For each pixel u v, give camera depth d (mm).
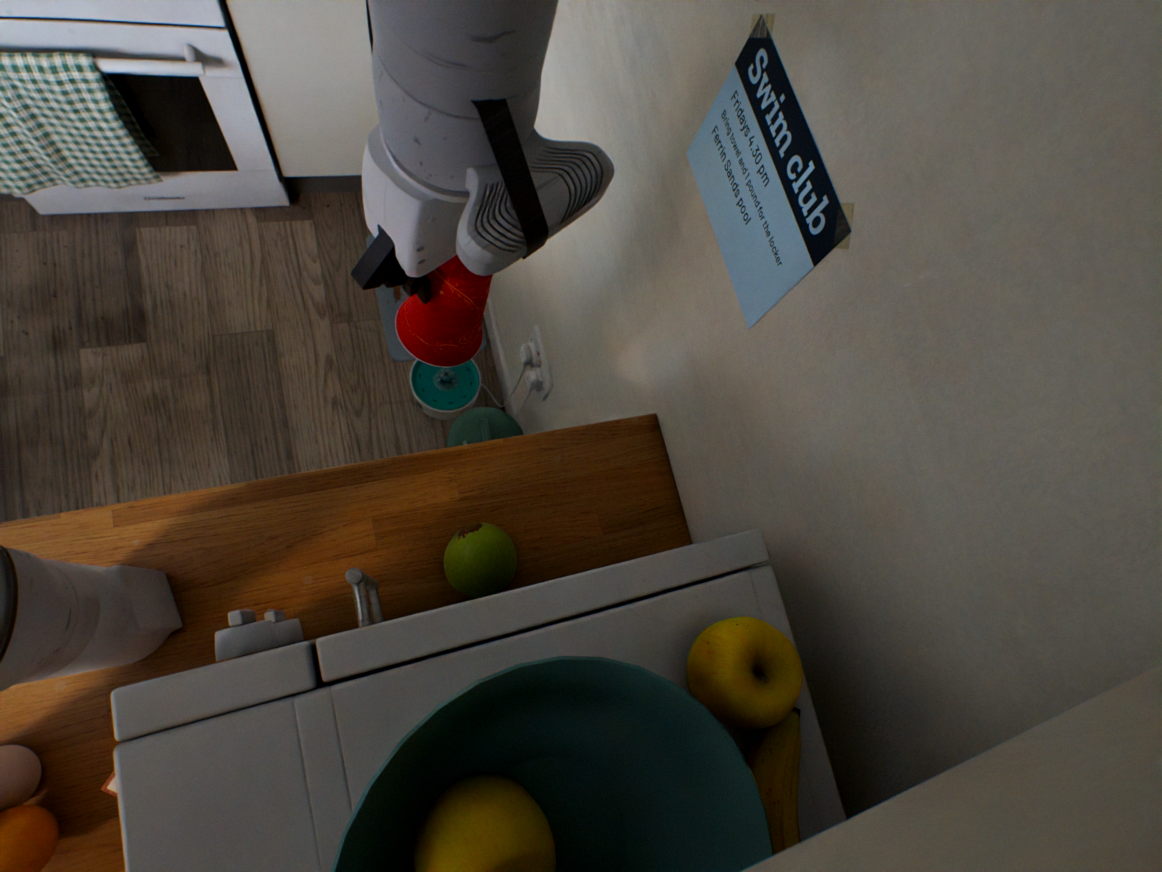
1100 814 147
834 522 490
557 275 1057
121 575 482
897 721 461
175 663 555
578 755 378
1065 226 288
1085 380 293
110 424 1375
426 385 1540
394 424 1571
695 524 729
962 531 376
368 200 316
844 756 532
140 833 312
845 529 478
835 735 539
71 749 517
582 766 380
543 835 302
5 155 1132
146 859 310
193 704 334
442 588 644
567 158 273
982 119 316
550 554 688
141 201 1457
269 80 1224
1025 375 320
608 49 711
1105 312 279
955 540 382
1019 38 292
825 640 528
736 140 514
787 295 492
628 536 721
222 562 588
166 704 330
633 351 808
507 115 229
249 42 1137
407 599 631
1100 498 296
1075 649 321
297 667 354
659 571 437
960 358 355
